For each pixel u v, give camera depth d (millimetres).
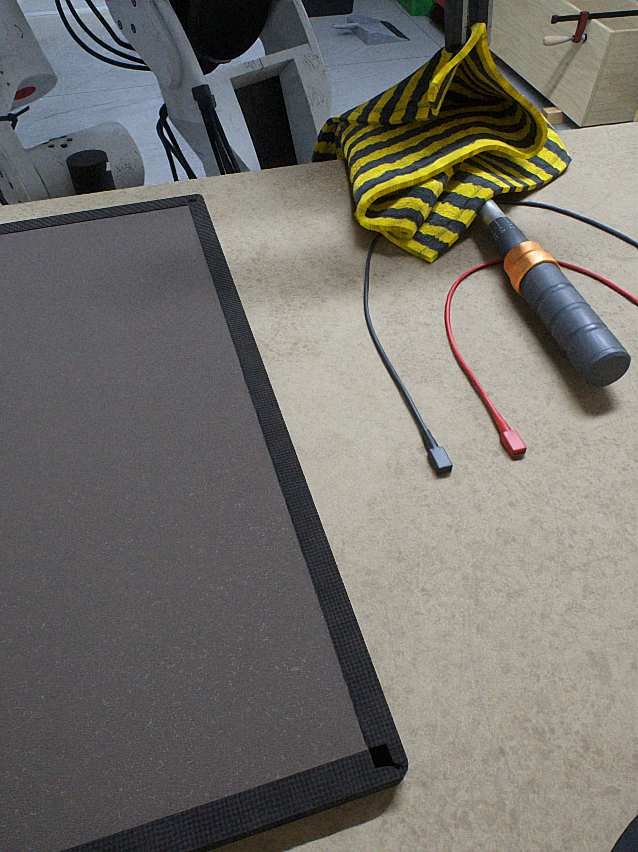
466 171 456
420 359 366
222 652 246
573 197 478
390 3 3218
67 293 380
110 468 300
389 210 428
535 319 389
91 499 289
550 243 440
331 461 319
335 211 460
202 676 240
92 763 220
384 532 294
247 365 343
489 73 441
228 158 687
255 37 692
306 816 221
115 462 302
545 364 365
